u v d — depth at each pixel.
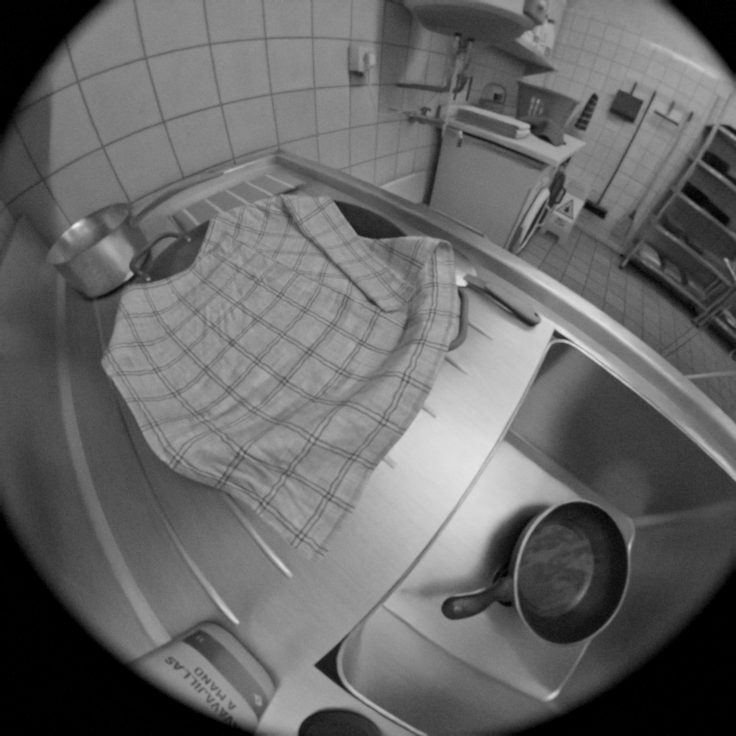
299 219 0.427
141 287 0.289
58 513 0.114
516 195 1.125
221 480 0.190
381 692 0.120
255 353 0.289
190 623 0.123
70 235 0.310
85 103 0.256
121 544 0.148
